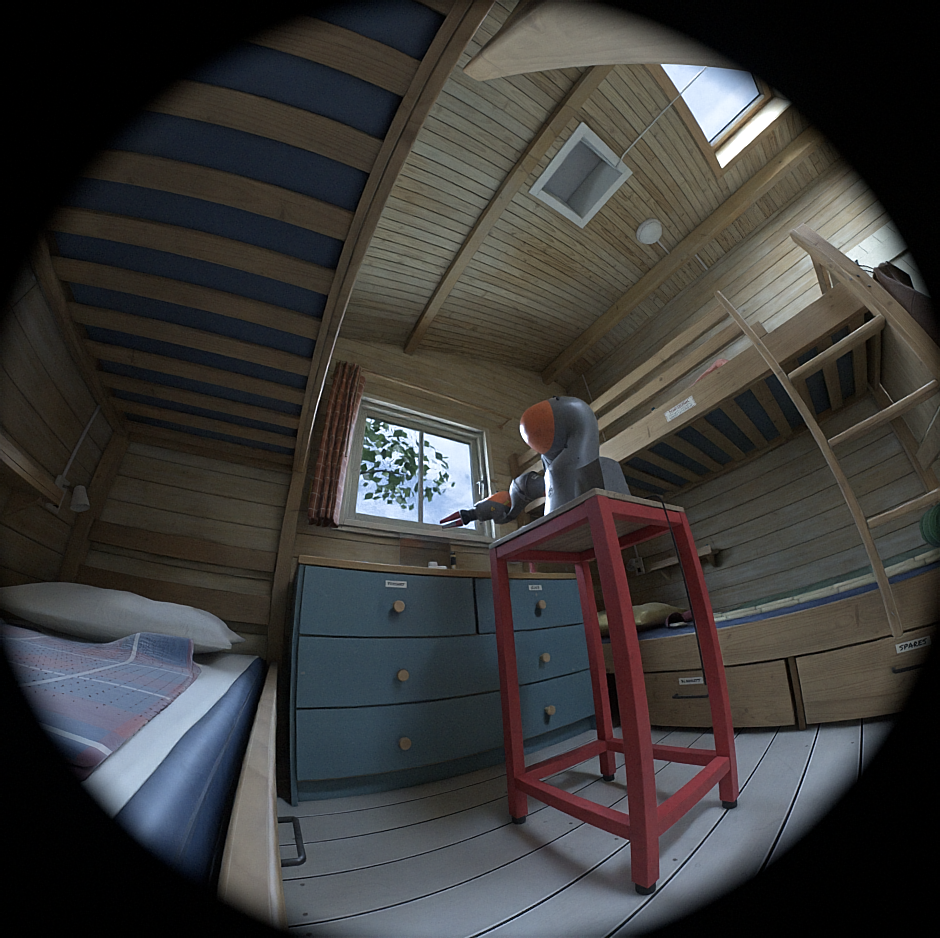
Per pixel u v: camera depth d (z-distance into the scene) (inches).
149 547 37.61
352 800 26.44
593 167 57.14
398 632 38.40
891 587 19.46
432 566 48.78
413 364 88.83
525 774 24.38
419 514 70.79
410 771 31.89
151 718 6.89
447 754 33.54
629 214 63.47
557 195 63.57
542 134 41.38
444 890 13.49
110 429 38.59
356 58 11.15
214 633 23.90
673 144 45.66
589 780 28.80
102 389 31.23
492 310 86.75
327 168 17.91
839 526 44.24
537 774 25.05
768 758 21.16
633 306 89.92
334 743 28.43
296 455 50.89
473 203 55.21
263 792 5.66
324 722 29.09
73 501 27.38
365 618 37.15
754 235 63.39
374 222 21.28
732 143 46.44
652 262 80.29
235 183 16.76
